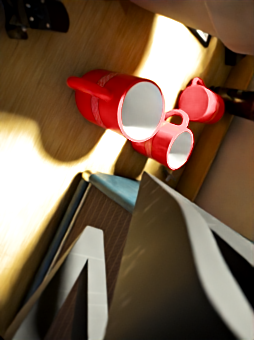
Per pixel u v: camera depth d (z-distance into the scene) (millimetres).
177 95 424
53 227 297
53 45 211
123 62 287
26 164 234
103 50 257
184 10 181
